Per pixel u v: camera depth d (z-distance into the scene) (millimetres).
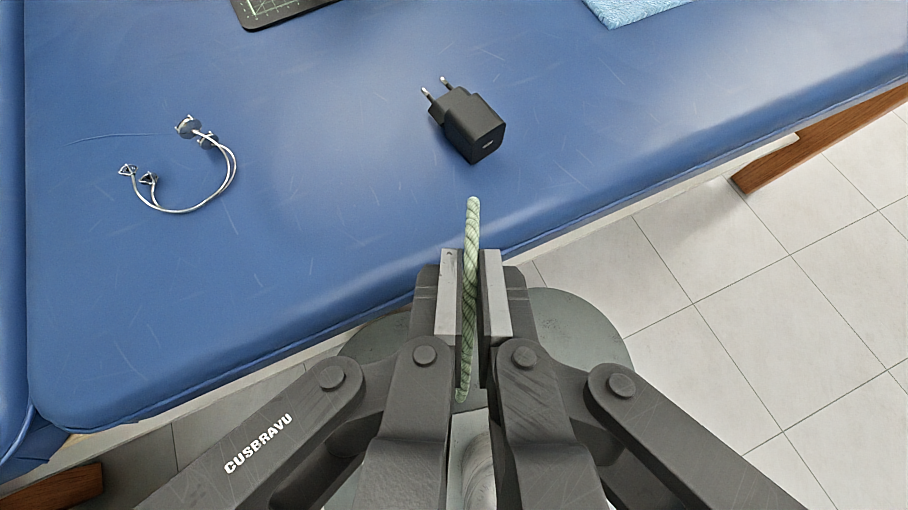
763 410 747
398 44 299
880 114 632
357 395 66
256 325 221
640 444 59
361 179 252
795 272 854
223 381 247
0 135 284
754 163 869
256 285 227
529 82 281
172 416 576
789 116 283
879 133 995
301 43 301
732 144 278
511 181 253
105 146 266
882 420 737
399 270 234
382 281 232
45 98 287
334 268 232
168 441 740
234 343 218
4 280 242
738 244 881
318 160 257
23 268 254
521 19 308
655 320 817
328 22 310
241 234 238
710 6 309
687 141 266
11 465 222
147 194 248
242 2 316
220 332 218
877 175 947
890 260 862
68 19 318
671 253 875
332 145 261
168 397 224
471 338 109
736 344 796
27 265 239
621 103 275
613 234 895
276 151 260
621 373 69
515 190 251
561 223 262
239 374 248
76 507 701
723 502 51
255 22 306
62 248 239
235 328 220
